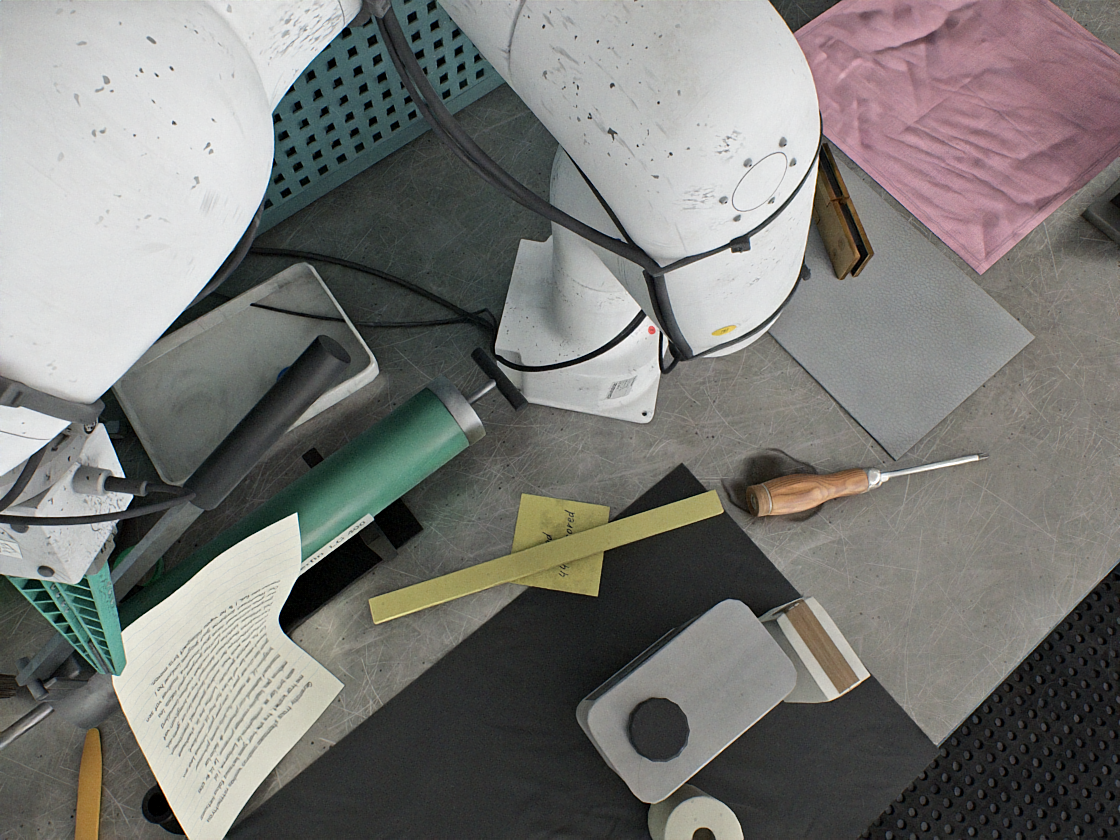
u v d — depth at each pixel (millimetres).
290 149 715
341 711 604
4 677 585
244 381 689
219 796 541
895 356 711
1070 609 642
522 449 677
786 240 313
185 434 672
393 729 599
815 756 599
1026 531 662
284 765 591
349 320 692
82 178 170
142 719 451
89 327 193
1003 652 628
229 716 556
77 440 299
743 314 367
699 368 706
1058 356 717
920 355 712
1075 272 747
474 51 743
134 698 441
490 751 595
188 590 464
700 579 642
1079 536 661
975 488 674
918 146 792
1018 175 782
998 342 718
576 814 582
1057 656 1503
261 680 588
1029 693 1479
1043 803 1408
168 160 177
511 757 594
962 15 850
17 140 163
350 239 744
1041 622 637
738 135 234
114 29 166
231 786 553
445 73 772
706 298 328
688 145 235
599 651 621
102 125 167
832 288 733
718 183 245
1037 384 707
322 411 685
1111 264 751
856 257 698
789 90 237
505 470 671
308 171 720
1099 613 1522
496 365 611
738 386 701
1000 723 1460
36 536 292
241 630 555
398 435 565
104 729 596
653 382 695
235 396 684
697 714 432
